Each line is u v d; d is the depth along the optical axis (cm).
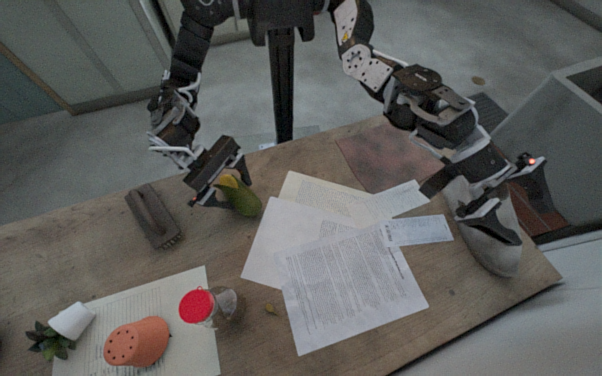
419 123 40.1
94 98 179.2
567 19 272.4
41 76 155.5
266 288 52.4
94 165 164.0
